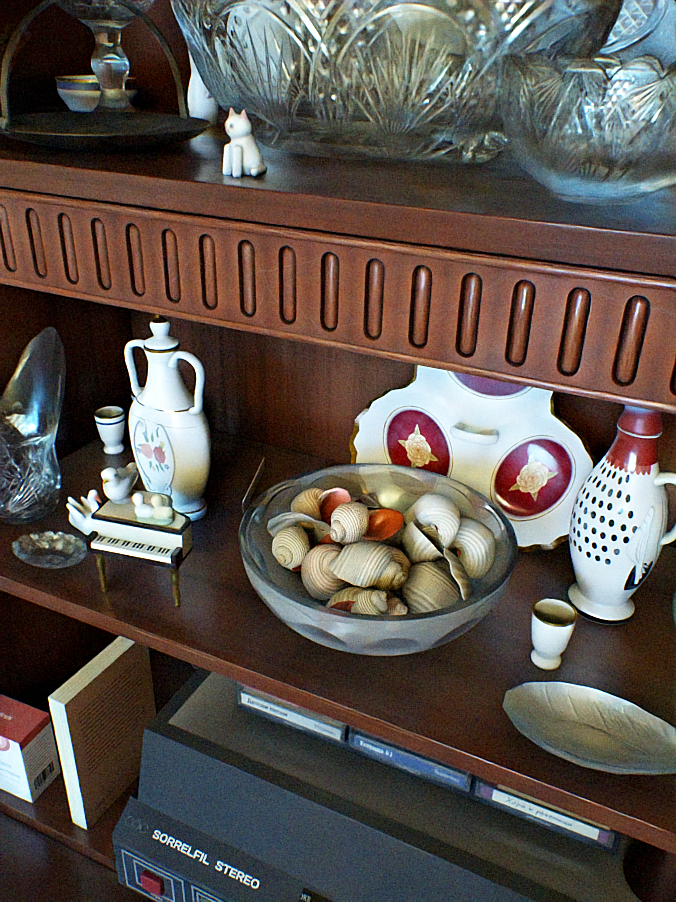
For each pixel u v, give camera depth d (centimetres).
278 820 71.5
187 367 96.4
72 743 78.7
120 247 48.0
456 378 79.1
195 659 64.4
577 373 38.9
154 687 103.0
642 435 60.2
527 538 77.1
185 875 71.1
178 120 60.1
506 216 37.2
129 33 81.2
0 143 54.7
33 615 93.4
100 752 83.3
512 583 72.5
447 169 49.4
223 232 44.4
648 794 52.8
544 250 37.0
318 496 72.3
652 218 37.4
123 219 47.0
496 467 79.1
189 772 78.2
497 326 39.6
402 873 69.4
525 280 38.3
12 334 81.0
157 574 72.5
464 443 79.4
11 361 81.7
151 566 73.6
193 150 54.3
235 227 43.7
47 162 48.1
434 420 80.9
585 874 69.2
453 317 40.5
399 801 73.5
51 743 88.4
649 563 64.0
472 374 41.2
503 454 78.6
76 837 84.0
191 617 67.4
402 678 61.6
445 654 64.0
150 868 72.9
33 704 97.0
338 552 64.7
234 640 64.9
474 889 68.3
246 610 68.3
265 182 43.9
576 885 68.9
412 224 39.3
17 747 83.7
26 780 86.0
